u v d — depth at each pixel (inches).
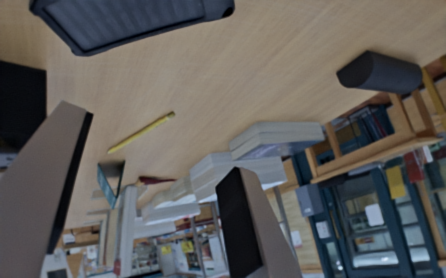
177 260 472.43
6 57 8.80
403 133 63.34
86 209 40.61
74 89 11.84
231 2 8.62
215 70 13.32
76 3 7.16
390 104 135.20
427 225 120.01
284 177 30.08
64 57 9.76
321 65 15.17
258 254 2.70
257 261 2.63
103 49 9.19
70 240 307.56
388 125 134.60
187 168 30.44
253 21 10.55
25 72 9.43
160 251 487.02
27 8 7.28
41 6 6.80
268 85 16.11
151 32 9.09
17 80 9.09
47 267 396.58
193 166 30.21
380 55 14.91
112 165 23.38
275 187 100.93
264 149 23.07
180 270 463.97
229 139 24.13
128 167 25.02
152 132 18.70
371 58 14.32
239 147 23.57
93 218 51.37
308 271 185.98
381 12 11.47
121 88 12.79
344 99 21.21
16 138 8.57
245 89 15.94
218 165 26.85
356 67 15.16
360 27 12.33
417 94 71.20
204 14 8.87
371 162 72.02
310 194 173.36
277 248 2.86
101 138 17.58
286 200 204.44
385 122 133.78
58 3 6.97
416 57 16.63
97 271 427.23
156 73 12.38
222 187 3.55
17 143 8.51
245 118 20.29
